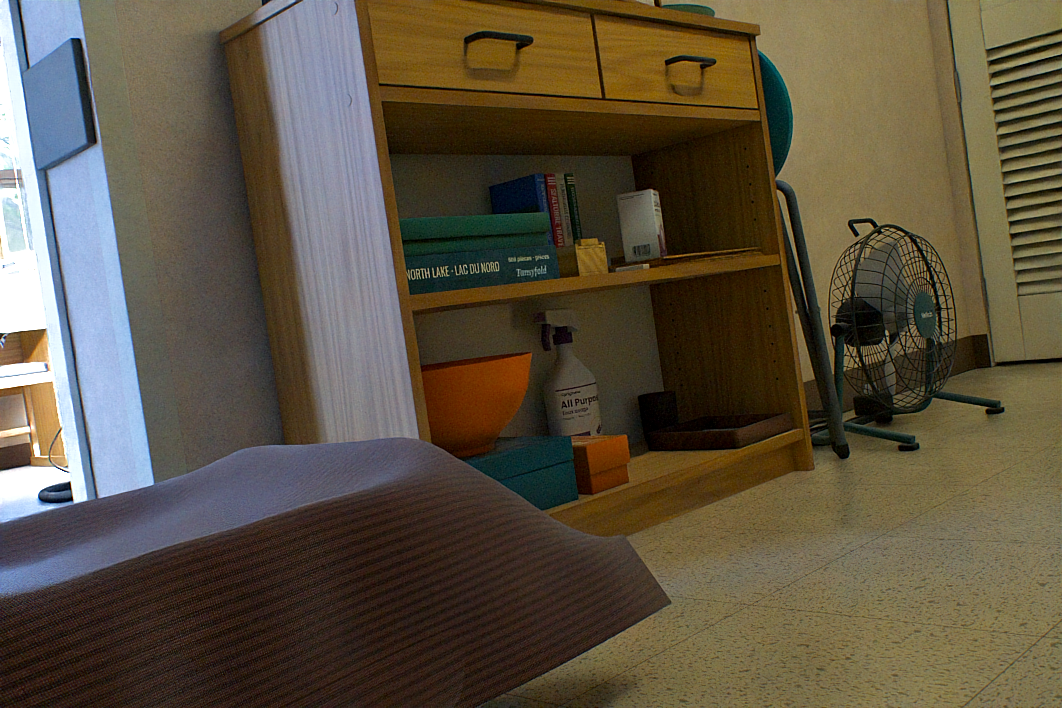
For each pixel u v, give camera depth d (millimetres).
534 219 1493
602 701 933
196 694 667
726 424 1976
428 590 817
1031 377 2762
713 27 1777
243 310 1478
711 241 1975
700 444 1801
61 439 4421
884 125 2893
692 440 1812
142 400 1364
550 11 1506
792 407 1897
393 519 820
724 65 1805
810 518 1521
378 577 799
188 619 678
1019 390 2547
